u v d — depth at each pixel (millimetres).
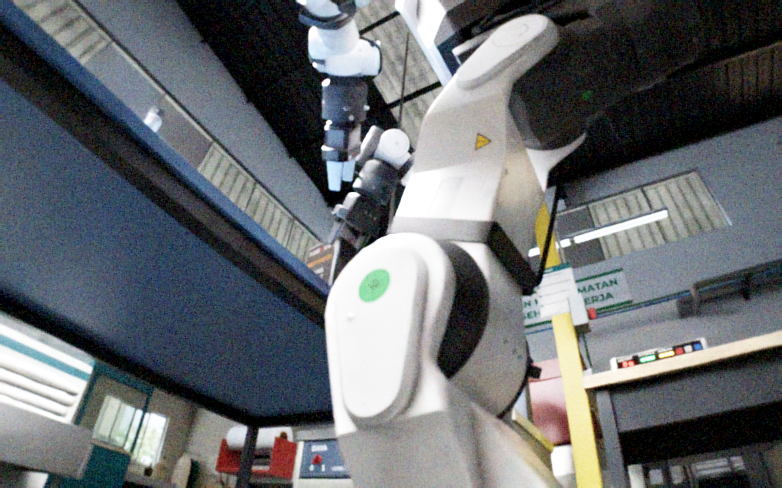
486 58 436
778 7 4722
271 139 7200
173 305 753
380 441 241
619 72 434
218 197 528
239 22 5907
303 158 7700
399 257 305
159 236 582
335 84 728
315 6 504
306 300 655
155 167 455
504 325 324
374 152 940
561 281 2106
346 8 500
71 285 717
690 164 6183
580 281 6092
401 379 244
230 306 741
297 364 947
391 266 304
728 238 5205
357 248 944
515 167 407
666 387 995
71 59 366
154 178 451
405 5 651
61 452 948
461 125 419
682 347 1104
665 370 996
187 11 5792
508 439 253
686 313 4997
